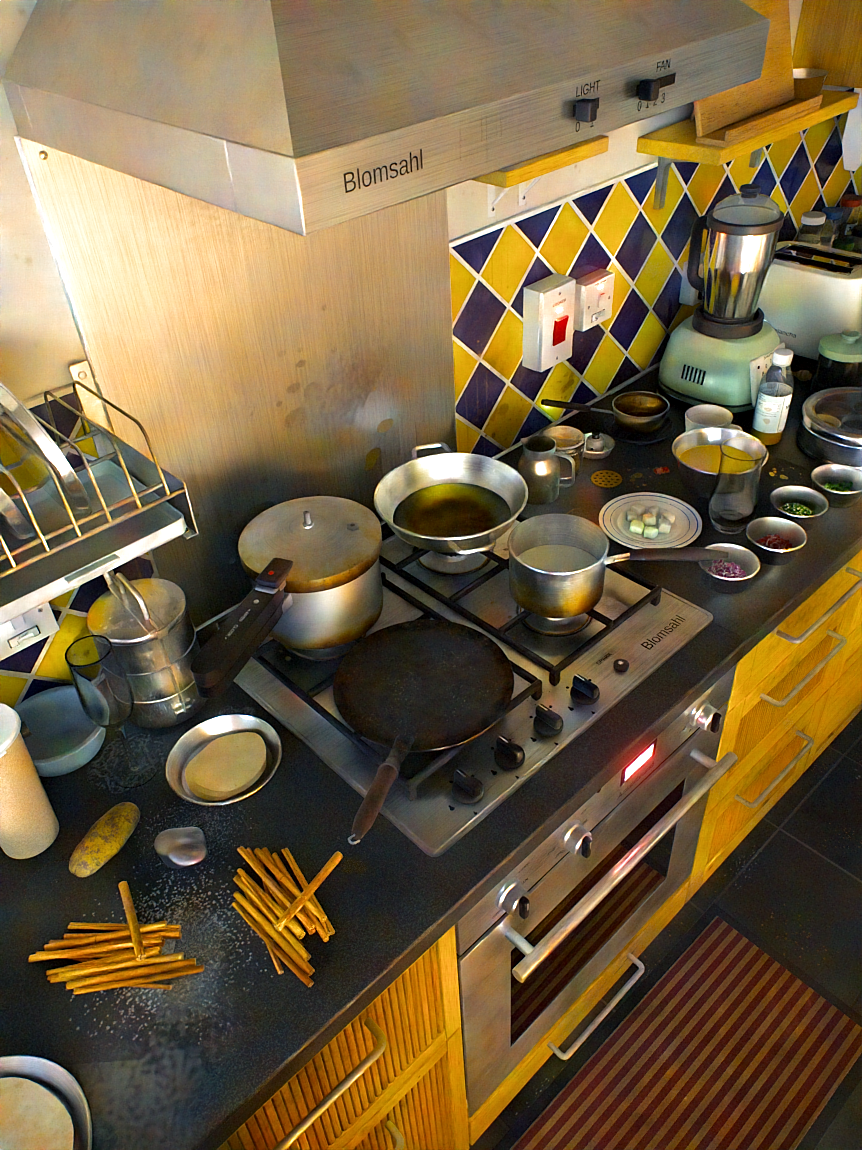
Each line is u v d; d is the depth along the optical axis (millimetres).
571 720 1184
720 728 1434
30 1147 823
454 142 696
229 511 1319
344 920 986
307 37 664
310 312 1265
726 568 1389
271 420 1300
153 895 1025
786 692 1630
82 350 1073
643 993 1816
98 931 994
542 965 1332
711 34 861
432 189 701
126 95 752
